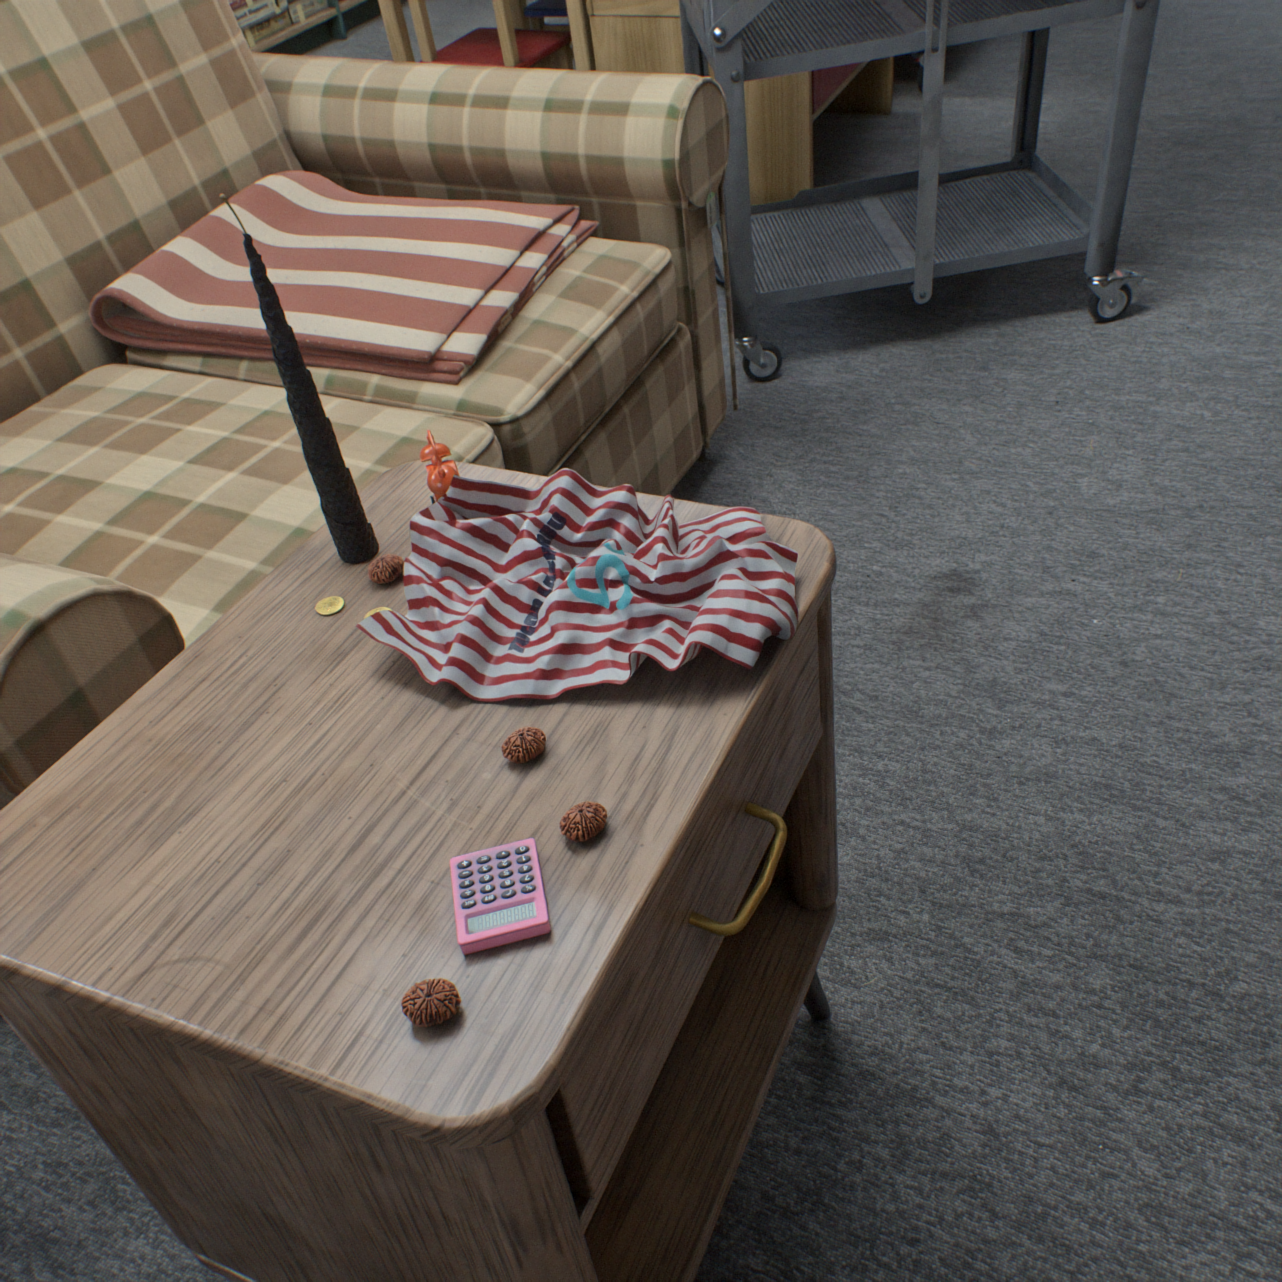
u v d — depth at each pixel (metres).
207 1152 0.731
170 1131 0.734
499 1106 0.540
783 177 2.710
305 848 0.666
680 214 1.661
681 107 1.578
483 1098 0.543
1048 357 2.123
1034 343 2.165
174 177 1.641
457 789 0.687
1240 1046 1.139
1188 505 1.762
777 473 1.943
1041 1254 1.022
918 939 1.254
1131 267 2.337
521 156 1.674
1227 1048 1.139
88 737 0.755
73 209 1.519
